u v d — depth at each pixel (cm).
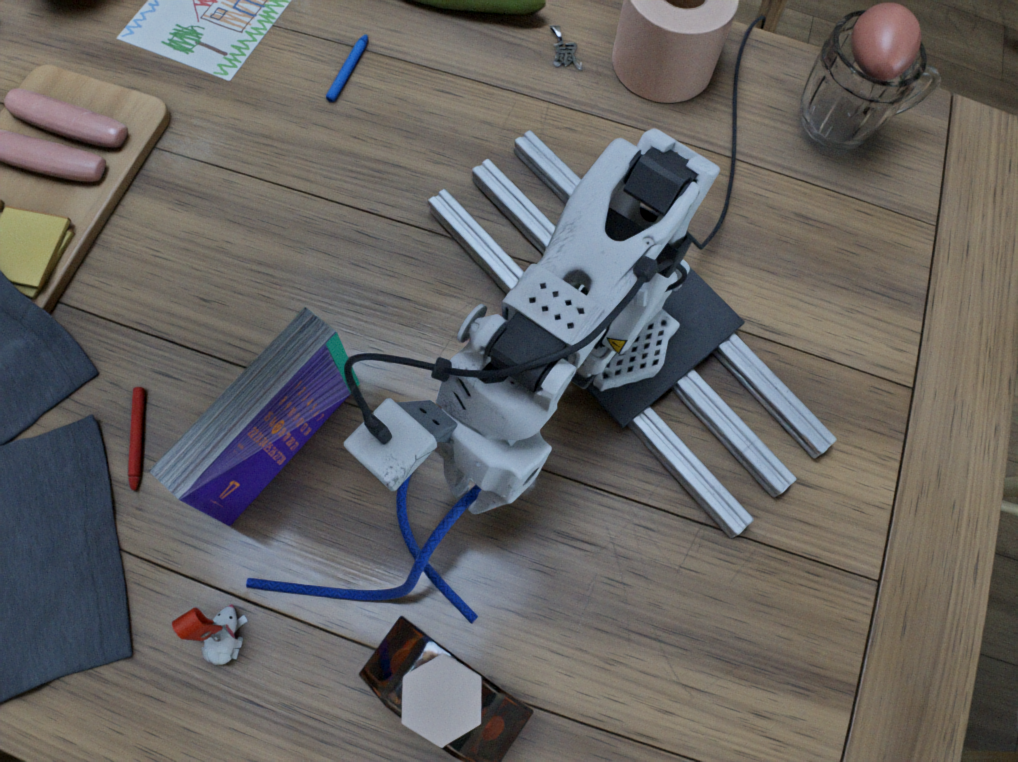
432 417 44.9
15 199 71.5
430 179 75.0
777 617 62.4
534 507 64.9
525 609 62.2
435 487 65.2
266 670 60.0
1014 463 145.3
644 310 51.5
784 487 63.8
